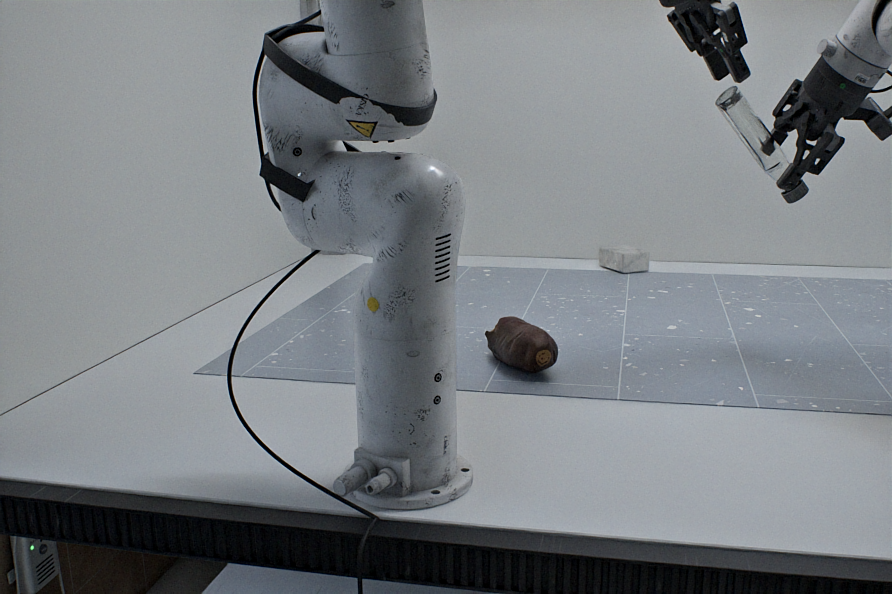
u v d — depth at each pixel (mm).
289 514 796
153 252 1363
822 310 1464
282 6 1808
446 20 1879
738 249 1859
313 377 1159
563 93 1863
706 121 1814
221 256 1589
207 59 1506
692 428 975
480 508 797
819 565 696
